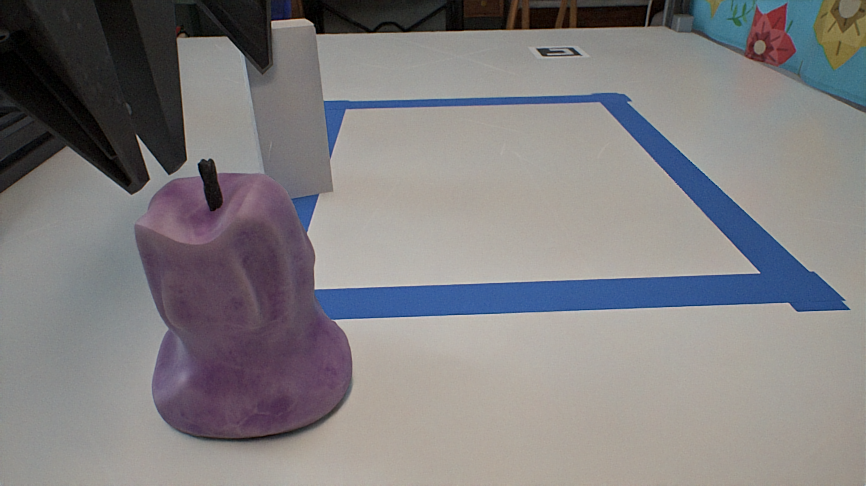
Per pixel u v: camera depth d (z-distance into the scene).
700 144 0.592
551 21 2.258
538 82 0.801
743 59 0.894
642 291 0.373
